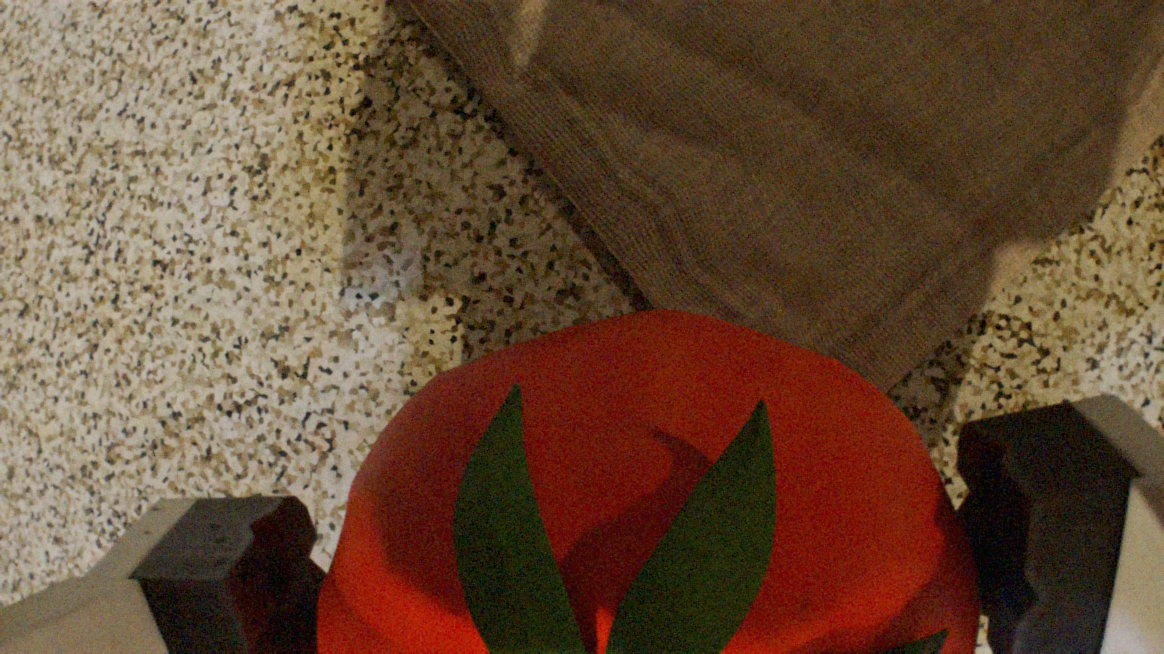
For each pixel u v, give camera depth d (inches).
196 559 2.53
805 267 3.74
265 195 4.12
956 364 3.68
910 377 3.70
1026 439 2.46
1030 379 3.63
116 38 4.29
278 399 4.06
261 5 4.18
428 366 3.97
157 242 4.19
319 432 4.02
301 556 2.96
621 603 2.09
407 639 2.32
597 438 2.29
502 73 3.95
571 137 3.90
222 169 4.16
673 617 2.04
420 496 2.35
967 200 3.66
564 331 2.75
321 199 4.08
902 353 3.67
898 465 2.33
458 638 2.25
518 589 2.12
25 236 4.31
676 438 2.24
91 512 4.18
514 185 3.96
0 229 4.34
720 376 2.40
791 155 3.77
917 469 2.38
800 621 2.07
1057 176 3.61
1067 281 3.62
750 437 2.11
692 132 3.83
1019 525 2.25
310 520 3.09
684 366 2.42
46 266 4.28
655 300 3.82
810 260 3.74
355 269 4.04
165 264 4.17
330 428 4.02
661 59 3.87
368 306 4.02
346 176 4.07
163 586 2.43
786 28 3.80
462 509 2.22
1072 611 2.23
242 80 4.17
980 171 3.66
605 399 2.35
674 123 3.84
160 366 4.15
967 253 3.65
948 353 3.68
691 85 3.84
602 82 3.89
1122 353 3.57
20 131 4.36
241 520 2.76
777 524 2.13
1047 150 3.62
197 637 2.48
